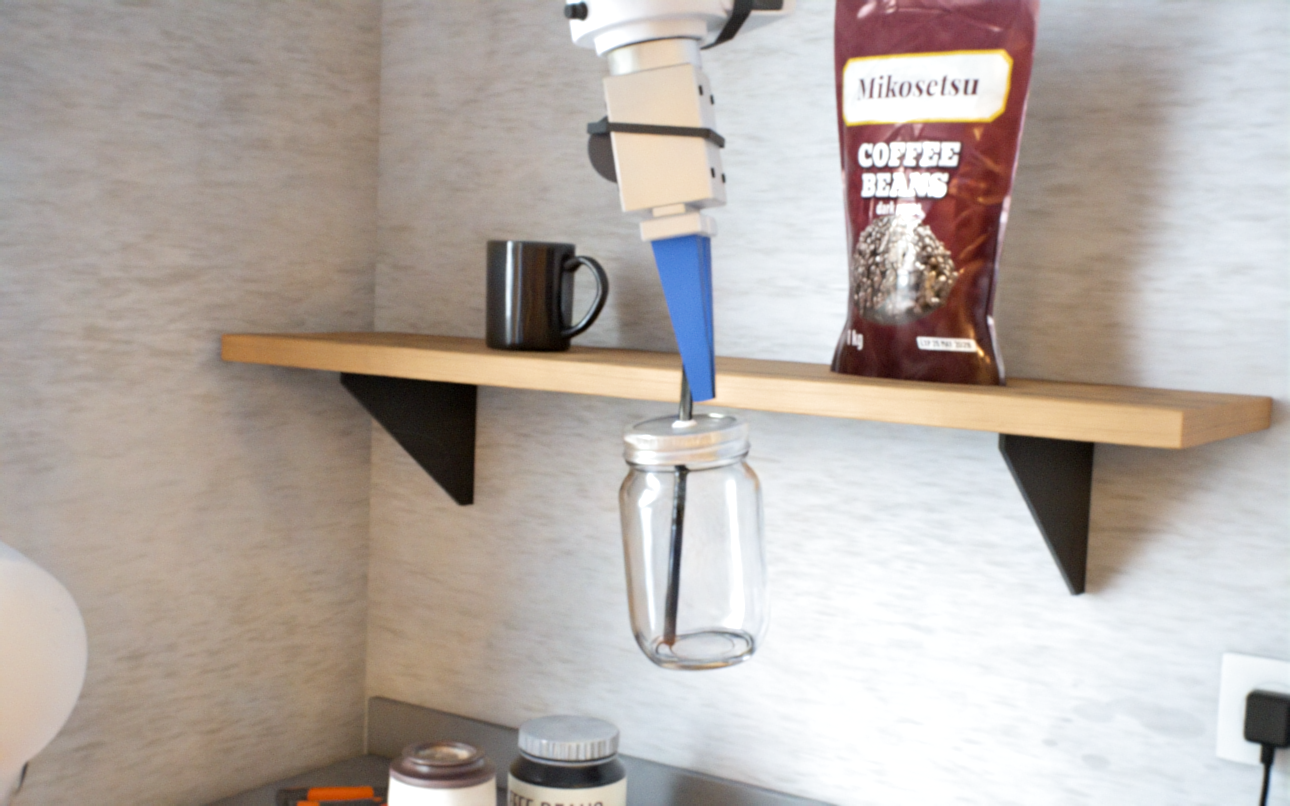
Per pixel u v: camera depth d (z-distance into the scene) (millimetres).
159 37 1485
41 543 1426
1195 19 1259
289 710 1689
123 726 1516
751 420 1495
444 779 1284
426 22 1683
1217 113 1254
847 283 1435
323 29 1649
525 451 1642
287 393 1650
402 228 1716
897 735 1431
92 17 1425
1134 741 1316
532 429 1635
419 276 1706
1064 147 1321
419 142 1697
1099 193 1308
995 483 1369
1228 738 1264
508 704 1671
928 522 1404
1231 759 1264
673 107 905
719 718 1532
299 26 1622
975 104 1207
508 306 1424
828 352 1448
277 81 1605
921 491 1406
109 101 1446
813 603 1470
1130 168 1293
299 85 1629
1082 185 1315
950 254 1215
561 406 1614
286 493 1660
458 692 1707
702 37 926
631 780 1569
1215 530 1272
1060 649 1346
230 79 1556
